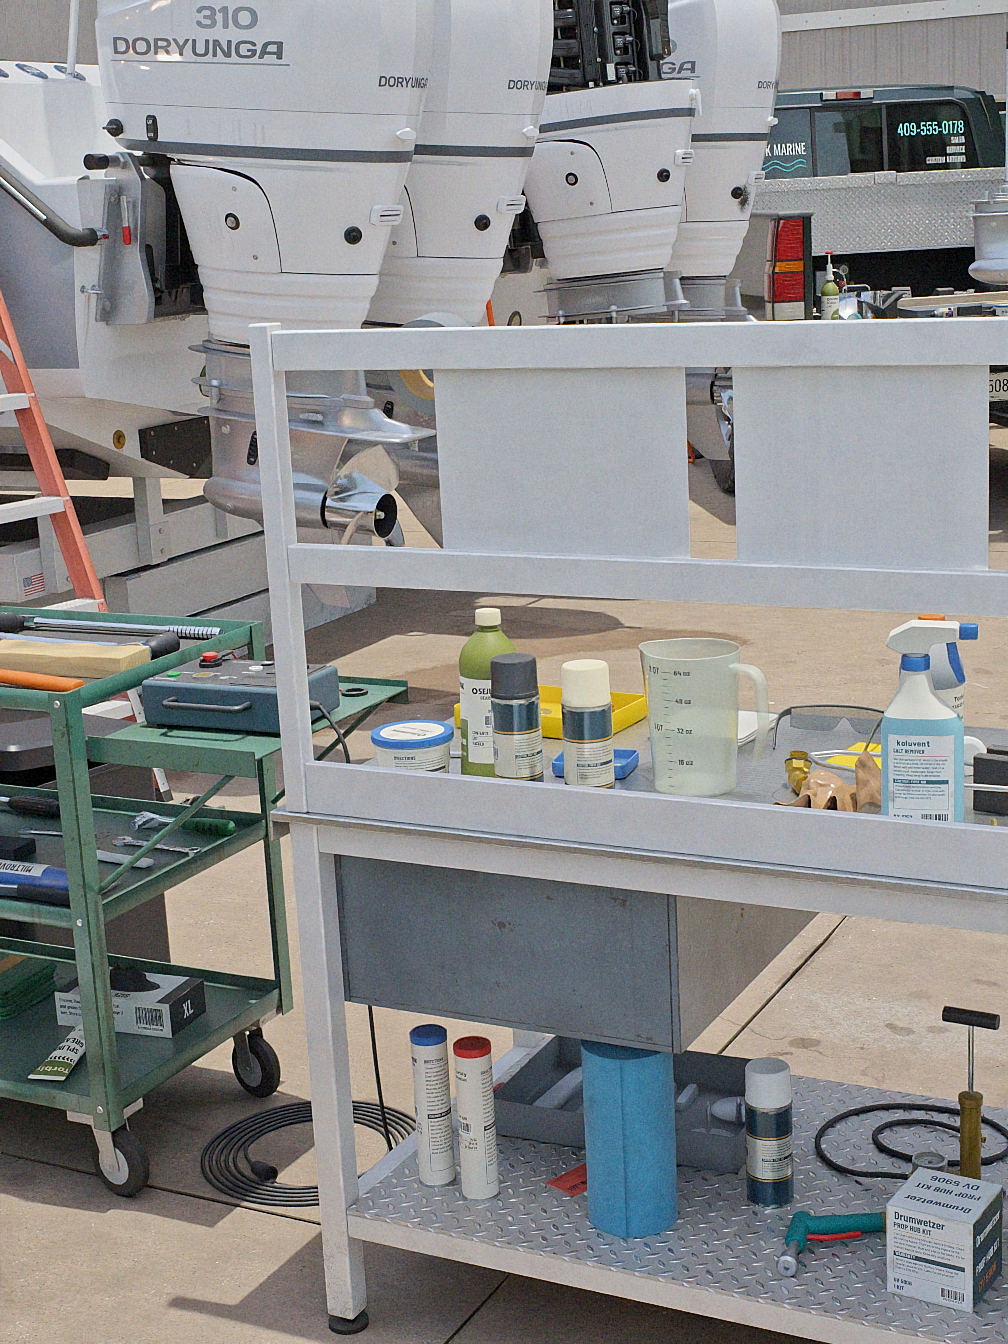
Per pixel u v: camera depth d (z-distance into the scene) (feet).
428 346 8.241
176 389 19.895
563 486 8.196
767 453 7.762
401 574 8.554
